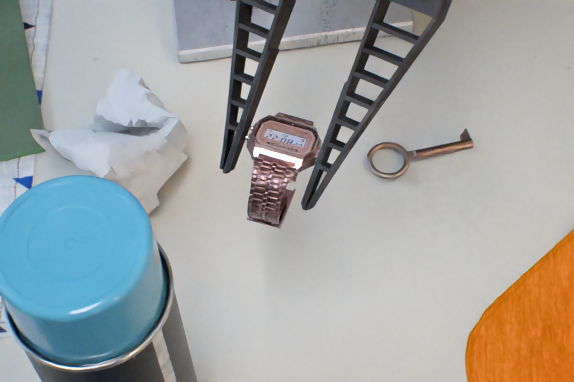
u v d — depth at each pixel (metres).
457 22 0.709
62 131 0.614
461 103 0.675
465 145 0.652
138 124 0.624
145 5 0.723
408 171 0.651
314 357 0.590
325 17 0.698
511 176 0.647
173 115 0.613
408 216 0.634
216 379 0.585
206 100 0.681
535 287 0.605
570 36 0.701
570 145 0.657
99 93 0.686
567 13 0.711
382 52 0.492
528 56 0.693
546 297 0.602
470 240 0.625
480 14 0.712
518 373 0.580
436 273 0.615
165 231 0.633
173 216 0.638
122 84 0.637
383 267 0.618
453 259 0.619
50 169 0.658
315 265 0.619
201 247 0.627
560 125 0.665
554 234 0.626
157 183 0.618
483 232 0.628
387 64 0.693
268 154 0.503
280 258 0.622
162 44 0.706
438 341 0.593
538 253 0.620
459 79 0.685
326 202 0.641
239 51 0.507
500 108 0.673
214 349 0.594
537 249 0.621
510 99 0.676
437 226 0.631
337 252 0.623
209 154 0.660
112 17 0.718
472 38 0.702
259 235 0.630
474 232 0.628
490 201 0.638
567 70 0.687
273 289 0.612
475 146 0.659
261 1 0.510
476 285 0.610
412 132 0.665
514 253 0.620
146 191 0.617
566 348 0.587
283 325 0.601
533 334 0.591
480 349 0.588
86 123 0.674
